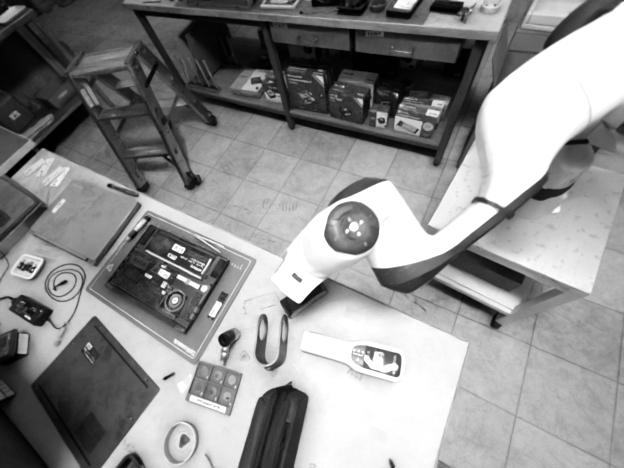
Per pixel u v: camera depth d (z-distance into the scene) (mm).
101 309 815
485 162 372
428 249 383
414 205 1616
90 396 703
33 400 730
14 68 2370
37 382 746
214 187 1974
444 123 1630
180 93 1874
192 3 1562
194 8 1558
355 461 549
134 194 986
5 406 737
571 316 1228
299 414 523
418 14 1135
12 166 1249
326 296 708
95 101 1678
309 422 593
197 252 820
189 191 2002
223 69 2324
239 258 802
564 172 704
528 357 1191
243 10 1434
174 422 642
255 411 514
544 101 310
